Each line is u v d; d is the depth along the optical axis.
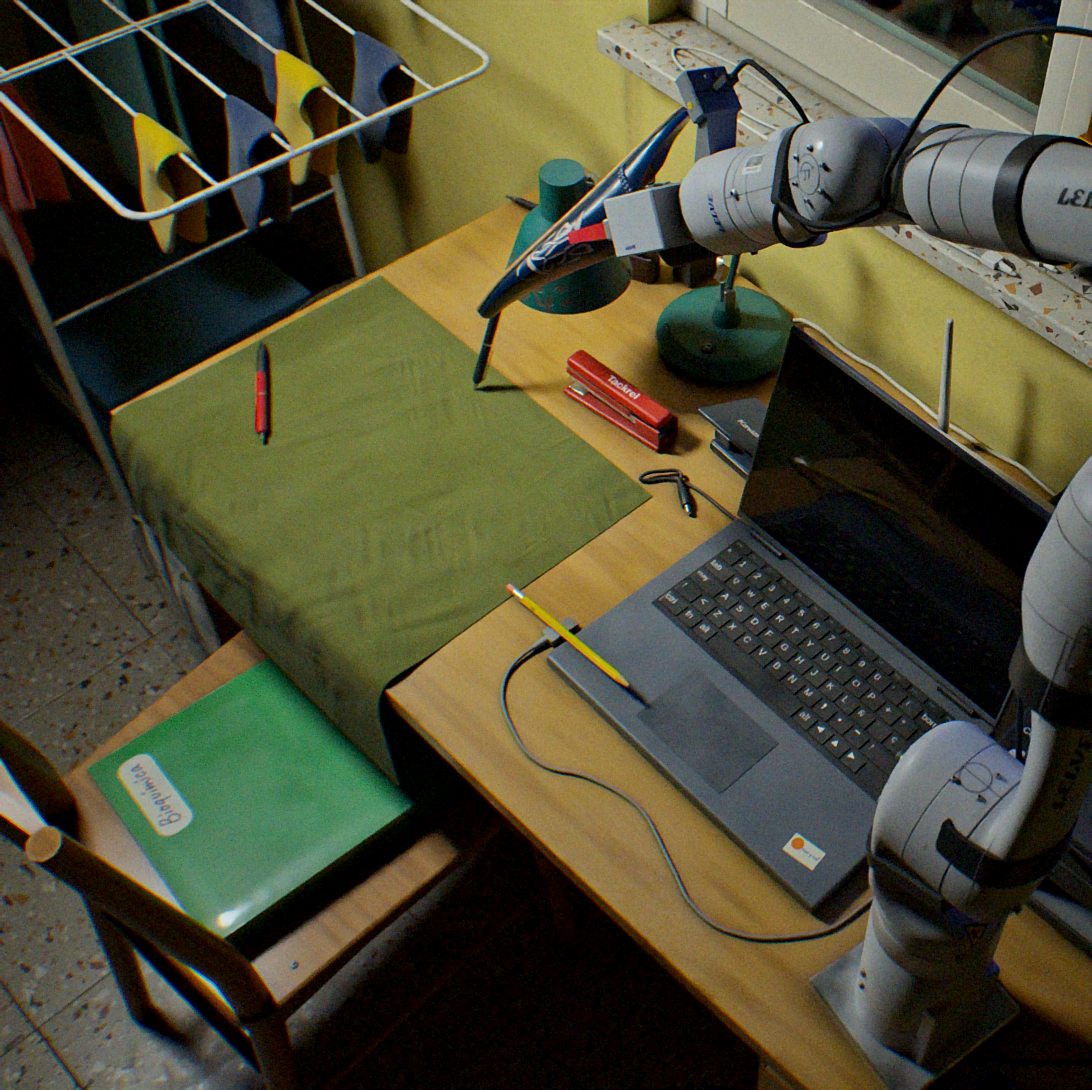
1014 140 0.807
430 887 1.369
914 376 1.572
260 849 1.323
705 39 1.556
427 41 1.867
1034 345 1.429
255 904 1.279
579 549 1.332
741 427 1.394
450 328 1.506
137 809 1.339
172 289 2.117
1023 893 0.847
